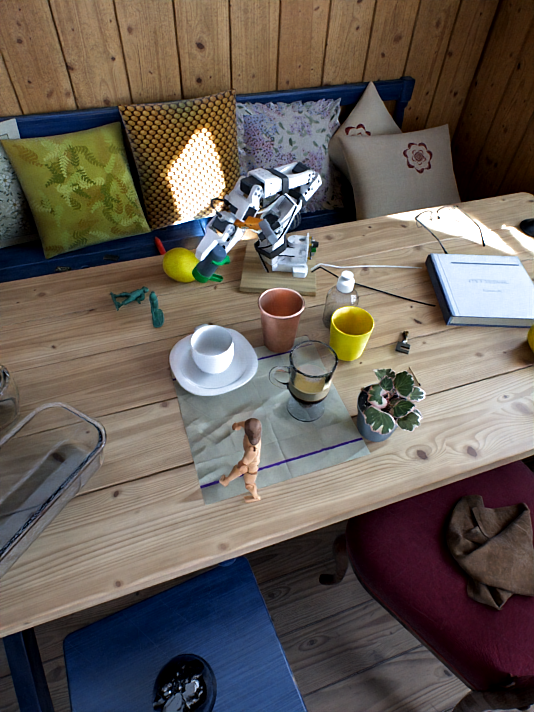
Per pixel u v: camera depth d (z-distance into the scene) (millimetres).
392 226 1188
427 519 941
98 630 826
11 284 995
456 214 1235
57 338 894
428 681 1157
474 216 1231
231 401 805
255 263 1046
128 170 1530
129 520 662
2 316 930
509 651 796
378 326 941
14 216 1481
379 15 1570
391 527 932
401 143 1636
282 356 878
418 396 711
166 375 841
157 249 1585
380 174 1610
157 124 1429
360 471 724
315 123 1642
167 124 1436
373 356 886
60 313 940
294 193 909
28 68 1361
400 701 1129
